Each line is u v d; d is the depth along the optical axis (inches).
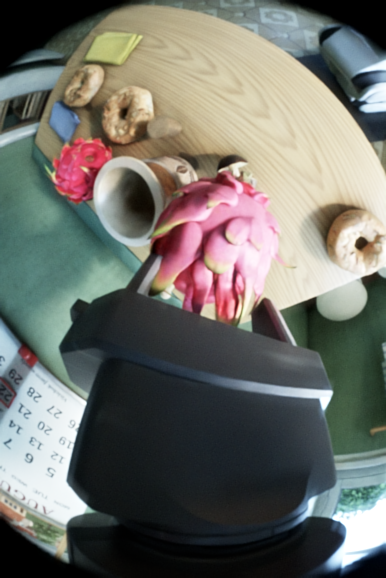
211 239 3.99
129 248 13.26
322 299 28.98
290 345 2.95
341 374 25.92
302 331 36.32
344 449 15.89
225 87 4.80
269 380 2.20
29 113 20.37
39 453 5.03
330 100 3.64
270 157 6.64
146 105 5.69
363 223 5.95
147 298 2.40
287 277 10.38
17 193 8.60
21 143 8.35
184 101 5.70
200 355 2.09
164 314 2.33
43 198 10.52
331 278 9.28
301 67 2.90
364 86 3.78
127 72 4.44
